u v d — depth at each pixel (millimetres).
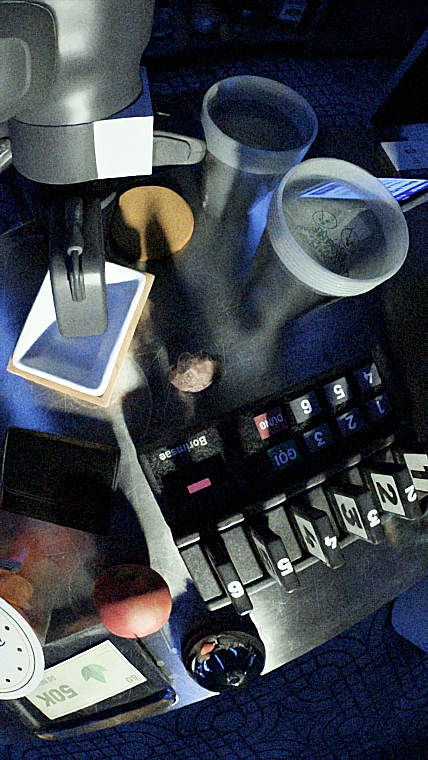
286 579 284
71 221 237
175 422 398
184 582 377
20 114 189
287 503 357
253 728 1175
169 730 1132
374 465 349
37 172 227
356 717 1232
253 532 323
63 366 362
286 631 383
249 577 340
